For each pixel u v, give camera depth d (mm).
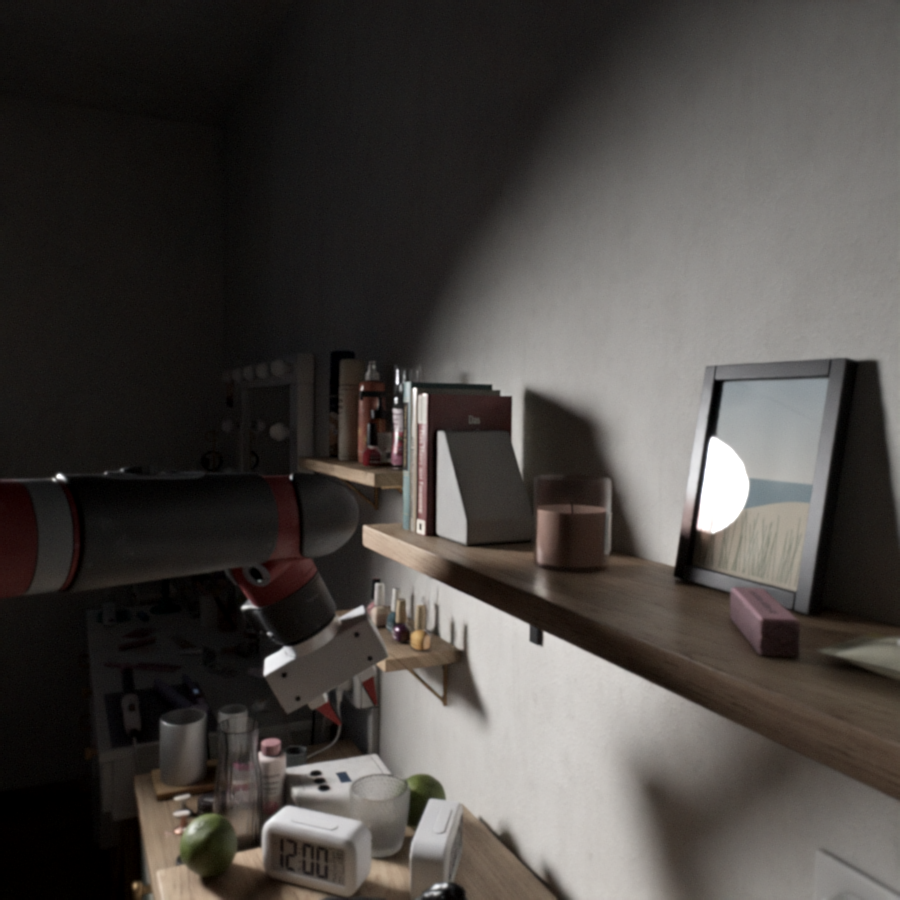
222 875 1012
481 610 1188
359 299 1668
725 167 740
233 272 2921
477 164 1184
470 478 929
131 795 1627
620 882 893
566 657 985
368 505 1631
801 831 670
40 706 2913
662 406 822
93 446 2944
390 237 1505
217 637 2398
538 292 1035
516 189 1083
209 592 2571
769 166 694
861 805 619
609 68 896
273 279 2358
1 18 2219
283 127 2232
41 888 2395
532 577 743
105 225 2924
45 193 2837
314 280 1969
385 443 1310
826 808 648
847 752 402
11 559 562
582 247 946
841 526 633
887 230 595
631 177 863
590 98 928
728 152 736
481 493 924
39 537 575
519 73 1073
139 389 3001
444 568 833
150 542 634
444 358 1295
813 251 654
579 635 613
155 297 3009
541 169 1026
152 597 2819
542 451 1030
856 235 618
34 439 2861
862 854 619
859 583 619
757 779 713
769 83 693
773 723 445
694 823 786
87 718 2983
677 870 808
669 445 813
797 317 669
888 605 597
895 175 588
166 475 679
